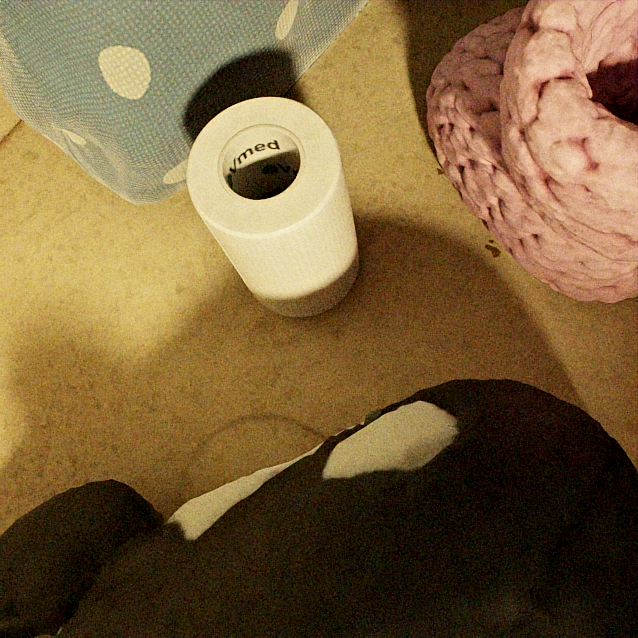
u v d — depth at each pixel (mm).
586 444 164
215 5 211
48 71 202
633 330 235
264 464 239
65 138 242
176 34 208
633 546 153
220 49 221
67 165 286
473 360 240
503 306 244
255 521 169
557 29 163
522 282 245
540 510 147
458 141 226
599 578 144
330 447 190
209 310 259
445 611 135
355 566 144
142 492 243
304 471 181
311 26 256
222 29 217
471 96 221
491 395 177
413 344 244
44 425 255
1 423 257
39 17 192
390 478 156
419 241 255
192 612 157
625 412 228
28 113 240
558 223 185
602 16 172
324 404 243
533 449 158
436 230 255
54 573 200
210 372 252
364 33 284
